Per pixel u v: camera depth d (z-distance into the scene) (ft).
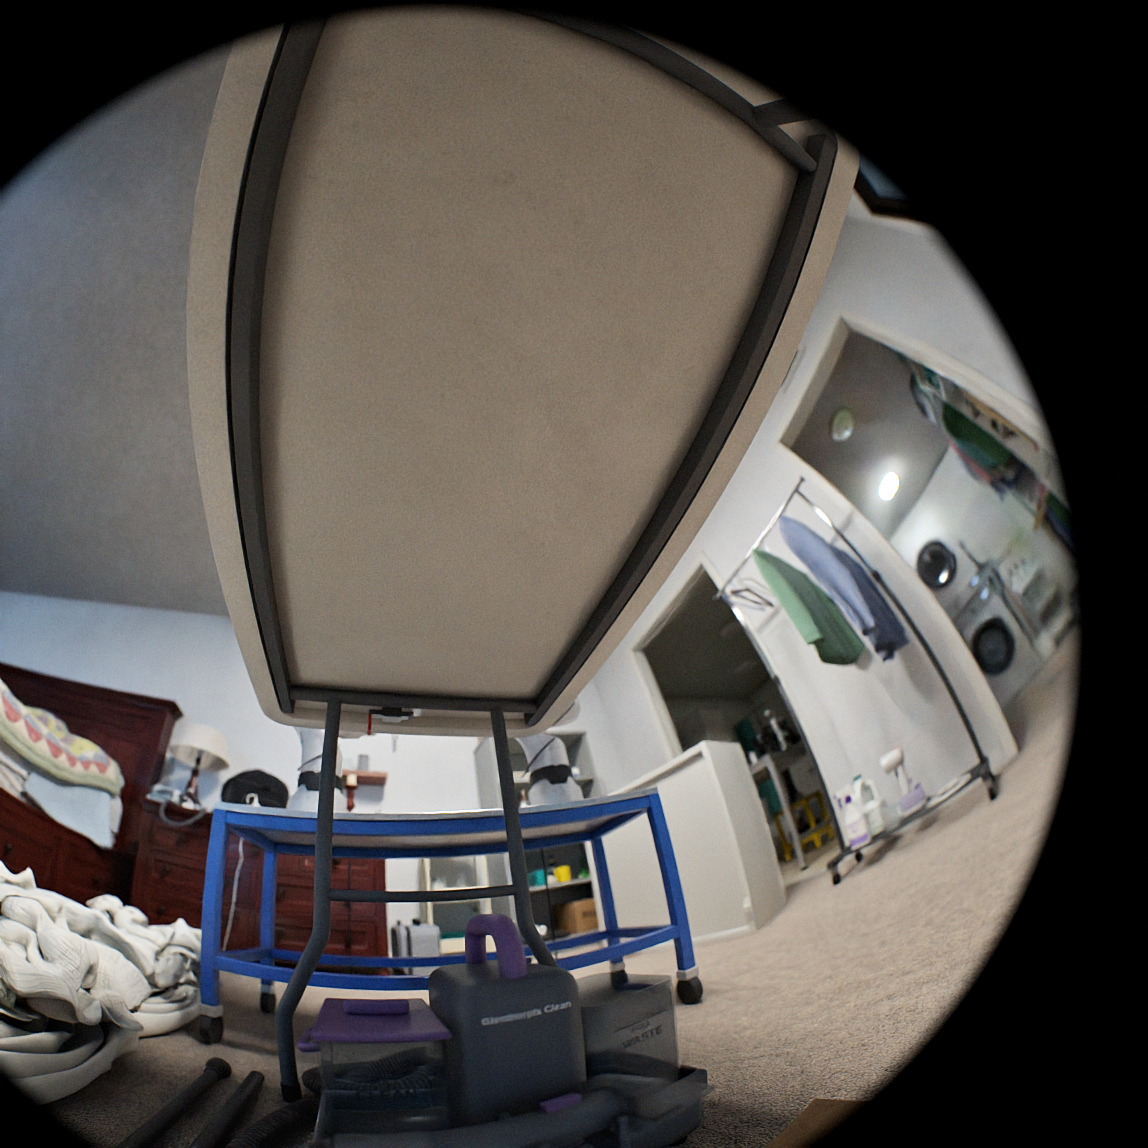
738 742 13.871
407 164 0.494
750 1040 0.689
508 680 2.305
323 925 1.366
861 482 6.654
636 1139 0.306
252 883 4.284
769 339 0.755
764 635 5.619
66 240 1.811
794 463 4.750
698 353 0.919
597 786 7.543
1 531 5.817
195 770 6.140
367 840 2.897
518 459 1.262
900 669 2.874
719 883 3.182
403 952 4.152
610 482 1.337
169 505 6.782
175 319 3.999
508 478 1.319
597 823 3.146
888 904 1.030
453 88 0.280
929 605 2.400
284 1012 1.043
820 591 4.294
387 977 1.666
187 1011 1.287
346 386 1.022
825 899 2.116
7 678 5.541
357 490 1.313
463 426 1.161
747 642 12.328
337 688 2.254
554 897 6.722
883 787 2.789
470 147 0.455
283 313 0.809
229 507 1.215
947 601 4.837
